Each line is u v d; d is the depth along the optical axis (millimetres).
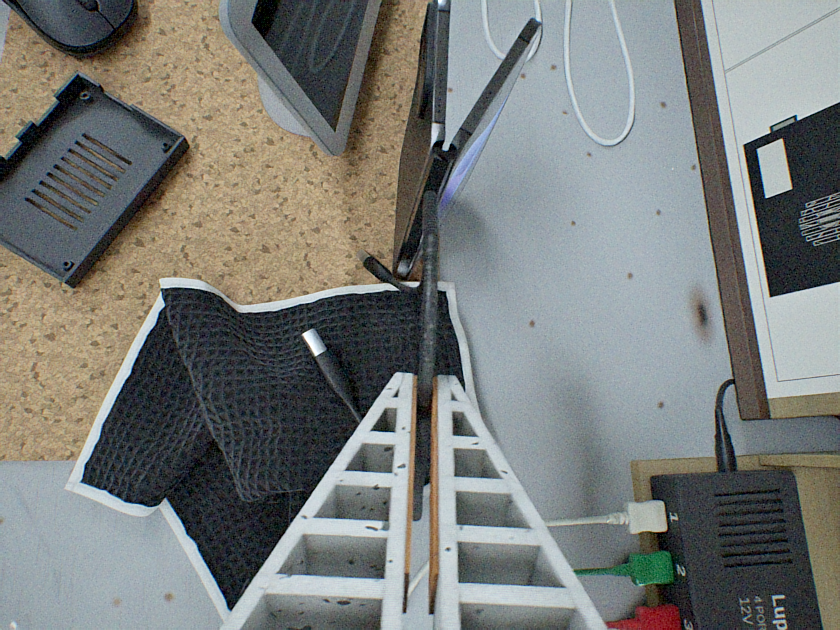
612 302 384
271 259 357
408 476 122
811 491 361
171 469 310
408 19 407
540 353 370
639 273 392
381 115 388
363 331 339
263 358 324
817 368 338
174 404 328
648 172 410
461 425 141
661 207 405
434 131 217
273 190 367
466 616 102
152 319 337
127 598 310
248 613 95
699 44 404
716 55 405
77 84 354
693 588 309
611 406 369
